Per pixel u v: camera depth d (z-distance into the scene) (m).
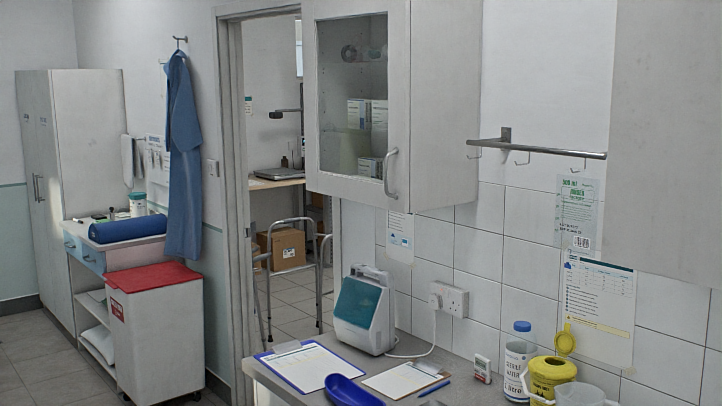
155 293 3.379
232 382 3.569
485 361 1.944
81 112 4.196
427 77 1.787
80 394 3.798
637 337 1.636
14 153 4.917
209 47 3.280
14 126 4.890
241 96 3.300
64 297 4.482
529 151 1.644
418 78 1.767
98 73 4.225
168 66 3.461
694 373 1.532
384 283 2.135
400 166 1.800
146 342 3.396
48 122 4.193
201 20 3.311
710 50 1.124
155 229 3.821
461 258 2.085
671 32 1.172
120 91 4.329
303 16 2.072
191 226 3.565
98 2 4.523
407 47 1.728
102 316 3.921
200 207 3.556
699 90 1.147
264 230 6.387
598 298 1.708
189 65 3.492
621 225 1.300
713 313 1.479
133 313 3.325
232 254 3.405
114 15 4.304
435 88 1.812
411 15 1.718
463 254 2.076
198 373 3.621
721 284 1.161
